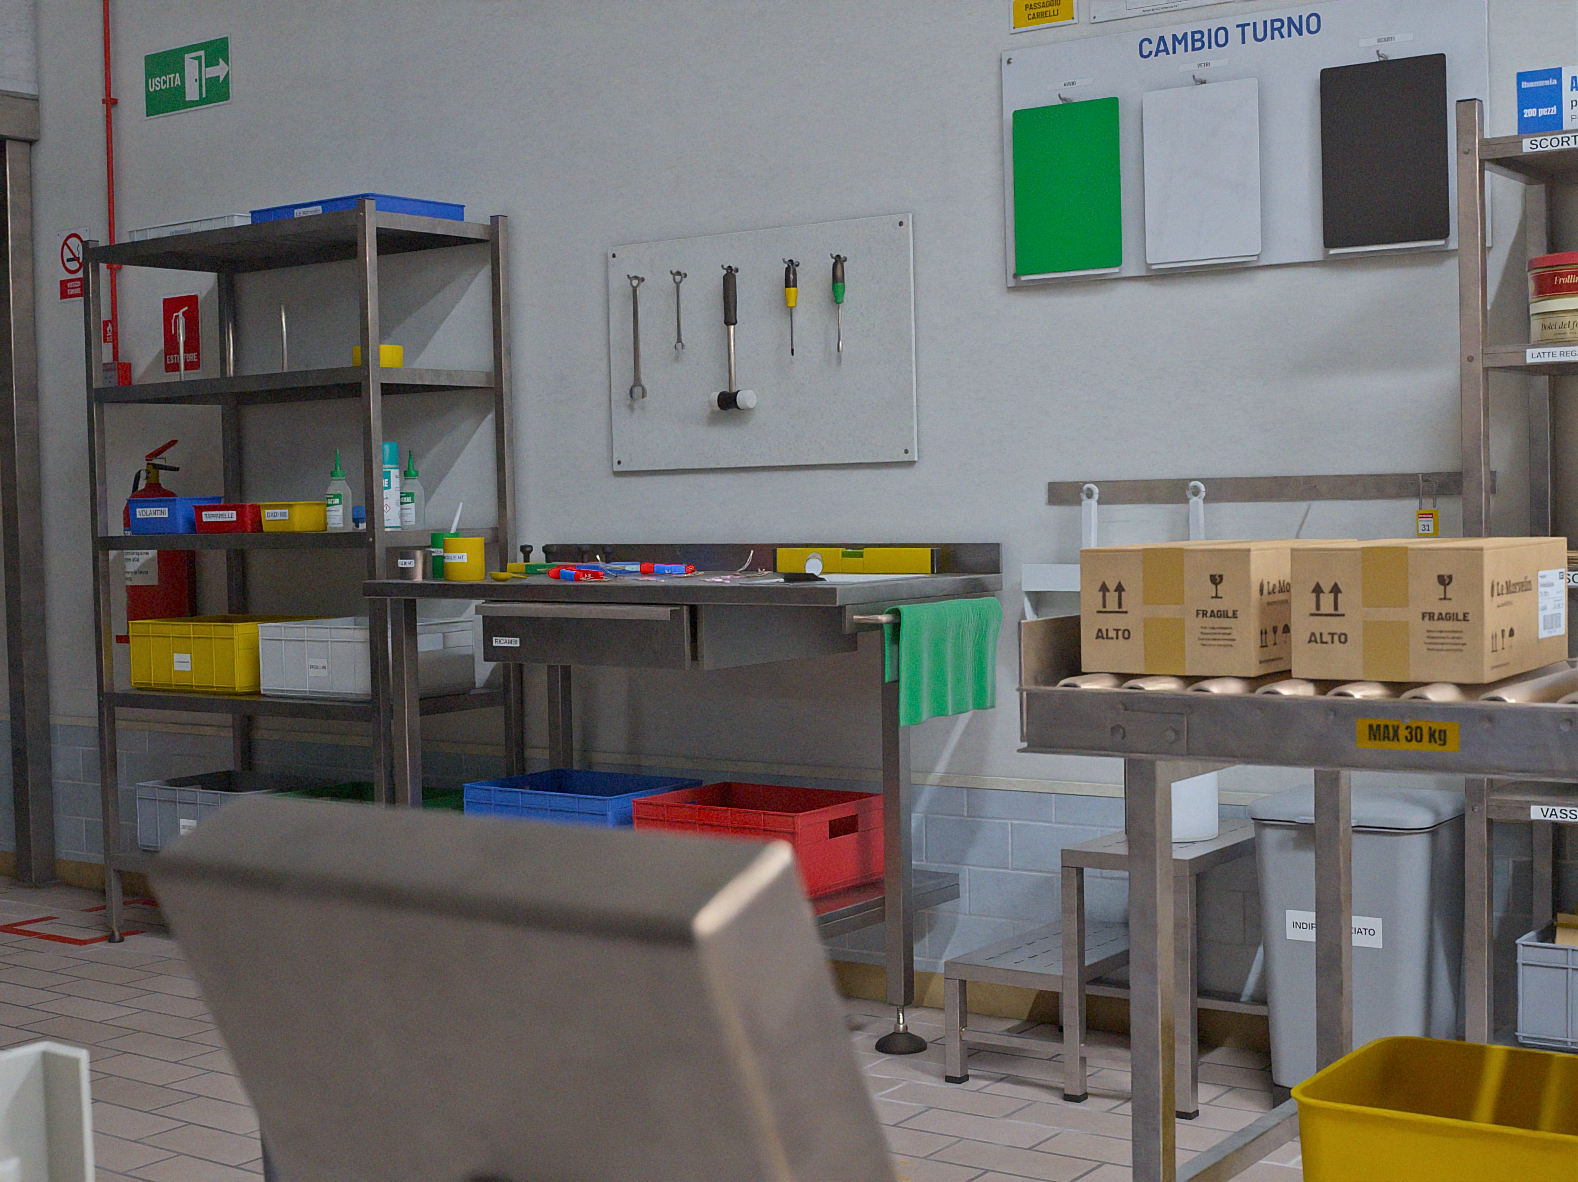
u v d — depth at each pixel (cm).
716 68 464.8
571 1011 65.2
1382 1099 243.9
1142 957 219.1
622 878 64.5
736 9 460.9
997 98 425.0
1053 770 425.1
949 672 396.5
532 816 441.4
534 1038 66.9
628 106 479.4
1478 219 331.1
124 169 583.2
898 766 406.6
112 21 583.5
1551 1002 334.2
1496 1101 239.4
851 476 449.5
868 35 441.8
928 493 438.8
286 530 495.2
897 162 439.2
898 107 438.4
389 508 483.1
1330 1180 220.8
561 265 493.1
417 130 517.8
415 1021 70.1
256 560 558.9
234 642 504.5
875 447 444.1
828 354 449.7
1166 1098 219.6
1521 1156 208.7
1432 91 370.7
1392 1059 245.0
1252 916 401.2
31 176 607.7
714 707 473.5
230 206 558.4
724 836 412.7
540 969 65.1
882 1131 68.3
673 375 473.9
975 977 382.1
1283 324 392.7
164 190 573.7
